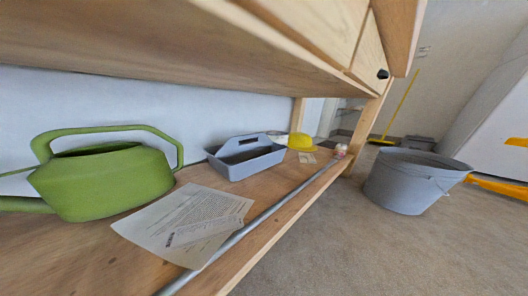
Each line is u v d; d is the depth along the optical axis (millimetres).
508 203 741
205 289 216
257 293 348
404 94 1606
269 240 298
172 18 93
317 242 485
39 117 343
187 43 132
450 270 416
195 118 611
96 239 285
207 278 230
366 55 279
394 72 587
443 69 1430
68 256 253
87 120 398
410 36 295
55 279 221
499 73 1093
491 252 476
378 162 681
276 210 384
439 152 1415
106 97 407
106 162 308
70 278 223
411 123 1714
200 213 362
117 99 424
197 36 117
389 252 461
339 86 366
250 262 262
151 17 93
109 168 307
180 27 104
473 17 1235
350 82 310
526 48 933
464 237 528
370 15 218
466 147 1054
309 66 192
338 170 642
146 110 483
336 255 445
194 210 371
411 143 1527
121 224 311
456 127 1333
